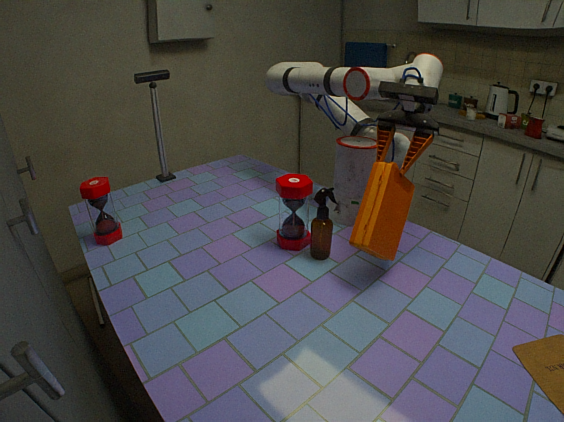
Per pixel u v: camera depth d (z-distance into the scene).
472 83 1.830
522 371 0.389
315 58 2.404
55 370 0.290
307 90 0.828
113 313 0.527
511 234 1.484
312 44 2.325
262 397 0.397
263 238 0.765
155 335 0.490
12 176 0.469
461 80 1.883
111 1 1.279
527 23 1.227
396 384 0.406
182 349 0.468
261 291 0.597
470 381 0.391
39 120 1.272
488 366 0.409
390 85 0.594
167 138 1.833
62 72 1.265
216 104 1.977
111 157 1.630
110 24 1.330
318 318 0.534
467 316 0.513
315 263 0.675
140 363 0.435
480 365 0.414
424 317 0.522
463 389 0.381
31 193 1.360
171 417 0.359
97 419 0.355
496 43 1.593
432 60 0.633
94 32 1.293
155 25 1.401
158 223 0.830
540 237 1.350
